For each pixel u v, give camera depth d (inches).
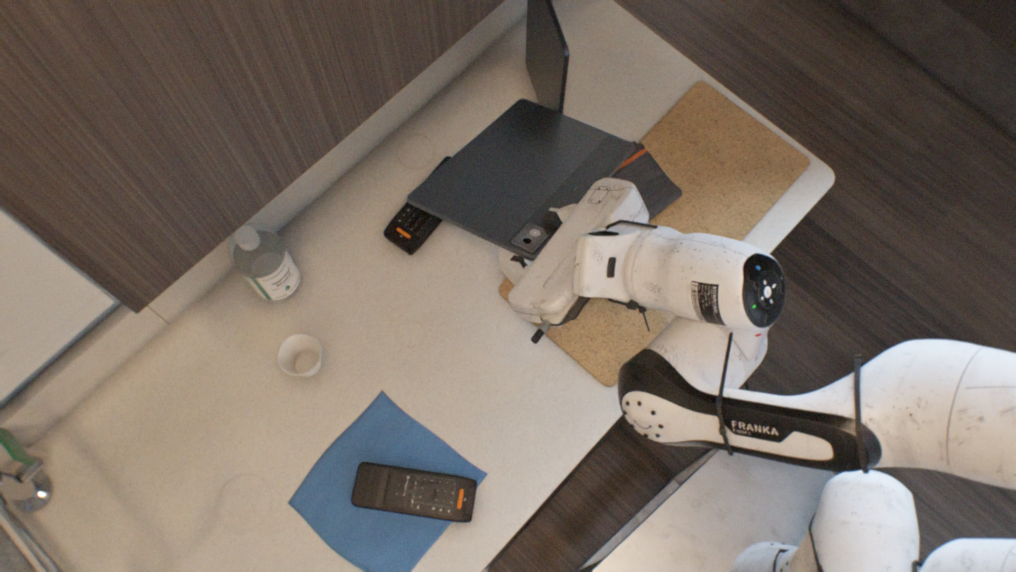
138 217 21.84
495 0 28.38
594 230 37.21
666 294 33.37
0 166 17.28
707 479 51.77
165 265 24.19
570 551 79.99
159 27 18.09
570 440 48.19
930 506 82.00
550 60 49.10
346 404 48.71
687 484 51.64
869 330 88.10
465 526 46.48
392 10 24.22
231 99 21.48
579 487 82.04
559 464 47.72
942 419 27.22
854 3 100.00
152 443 47.78
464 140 54.86
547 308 36.17
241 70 21.03
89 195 19.91
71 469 47.20
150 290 24.47
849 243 91.48
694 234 33.70
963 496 82.37
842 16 101.75
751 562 48.22
